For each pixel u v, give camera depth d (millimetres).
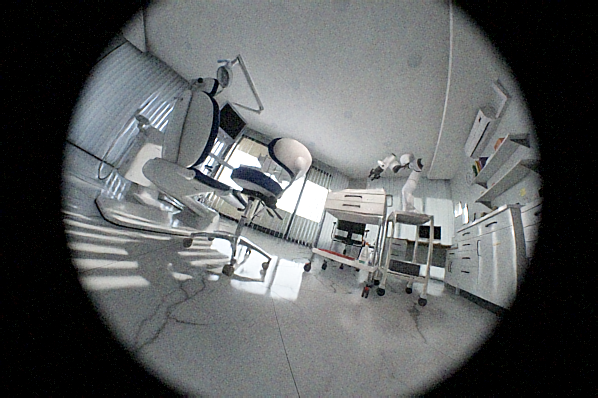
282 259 1268
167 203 1403
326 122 2723
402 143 2434
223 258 721
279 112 2838
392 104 1798
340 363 212
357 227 1778
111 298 124
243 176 779
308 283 811
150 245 413
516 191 610
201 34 1332
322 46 1366
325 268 1327
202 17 1077
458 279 973
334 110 2366
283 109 2722
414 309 588
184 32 1265
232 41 1464
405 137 2266
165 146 704
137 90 1559
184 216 988
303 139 3529
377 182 3861
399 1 627
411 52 1030
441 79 1107
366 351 260
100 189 503
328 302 589
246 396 98
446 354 193
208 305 298
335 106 2273
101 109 1128
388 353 246
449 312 511
